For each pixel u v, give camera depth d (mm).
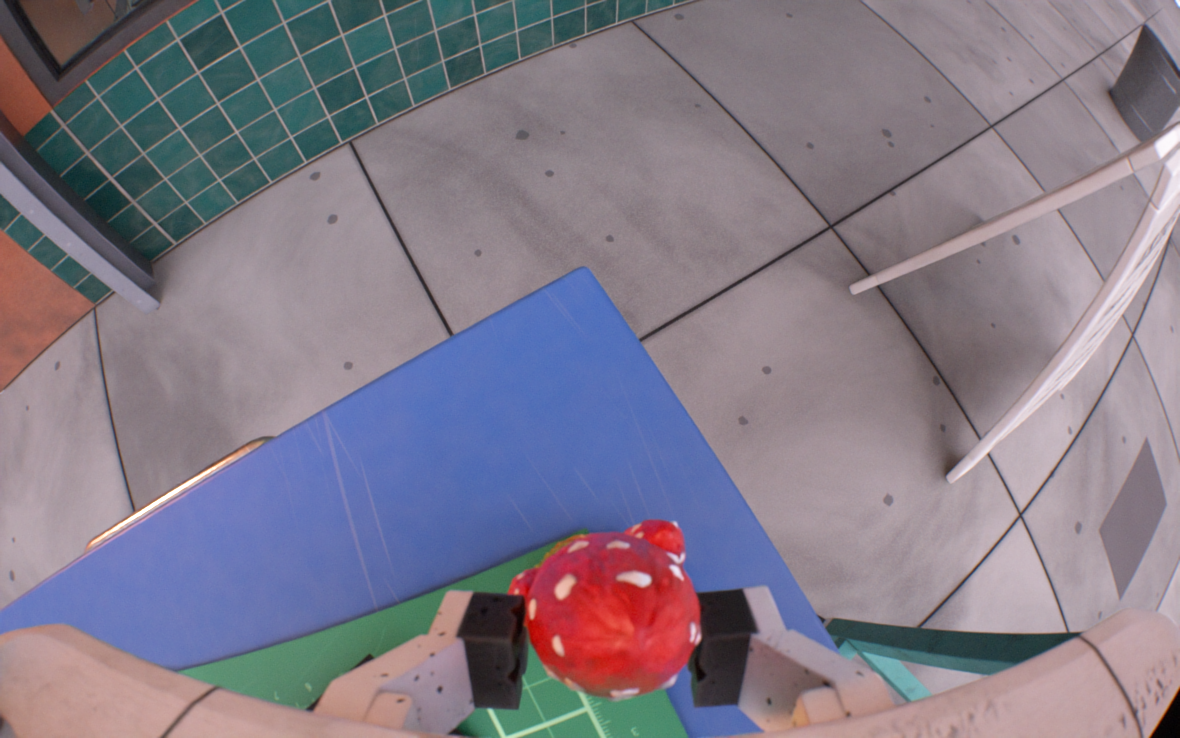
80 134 922
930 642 579
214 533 163
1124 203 1383
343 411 177
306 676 145
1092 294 1247
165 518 165
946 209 1354
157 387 1240
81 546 1086
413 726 70
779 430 1161
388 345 1259
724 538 160
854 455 1133
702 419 1177
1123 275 505
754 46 1579
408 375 181
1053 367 705
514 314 187
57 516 1112
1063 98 1574
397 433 174
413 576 159
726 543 159
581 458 170
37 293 1141
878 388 1183
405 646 86
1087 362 1171
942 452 1120
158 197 1226
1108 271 1275
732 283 1289
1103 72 1707
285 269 1342
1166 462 1019
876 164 1408
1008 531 1040
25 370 1275
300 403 1217
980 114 1505
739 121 1464
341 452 173
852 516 1086
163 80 979
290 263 1347
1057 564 983
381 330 1273
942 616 984
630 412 175
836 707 63
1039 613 945
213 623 152
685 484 166
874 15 1670
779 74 1532
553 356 182
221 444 1186
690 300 1274
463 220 1368
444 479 169
